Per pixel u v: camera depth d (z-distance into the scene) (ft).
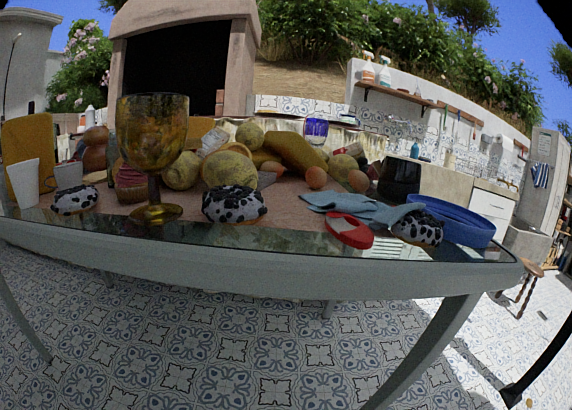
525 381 1.251
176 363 2.587
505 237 3.896
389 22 7.272
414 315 3.722
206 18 3.162
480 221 0.988
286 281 0.620
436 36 6.509
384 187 1.377
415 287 0.624
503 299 3.826
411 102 4.544
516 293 3.963
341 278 0.612
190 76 4.974
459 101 4.297
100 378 1.990
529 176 4.615
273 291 0.636
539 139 3.746
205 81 5.058
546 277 4.524
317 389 2.427
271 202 1.120
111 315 3.100
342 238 0.752
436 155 5.035
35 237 0.616
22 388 1.154
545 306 3.074
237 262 0.609
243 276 0.619
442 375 2.343
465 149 4.842
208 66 4.867
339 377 2.595
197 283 0.637
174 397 2.095
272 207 1.048
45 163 1.011
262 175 1.435
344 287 0.624
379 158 2.914
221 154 1.006
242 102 4.408
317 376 2.625
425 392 2.146
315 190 1.454
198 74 4.957
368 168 2.314
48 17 2.498
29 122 0.792
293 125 2.770
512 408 1.229
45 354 1.762
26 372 1.418
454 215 1.165
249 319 3.608
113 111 4.026
